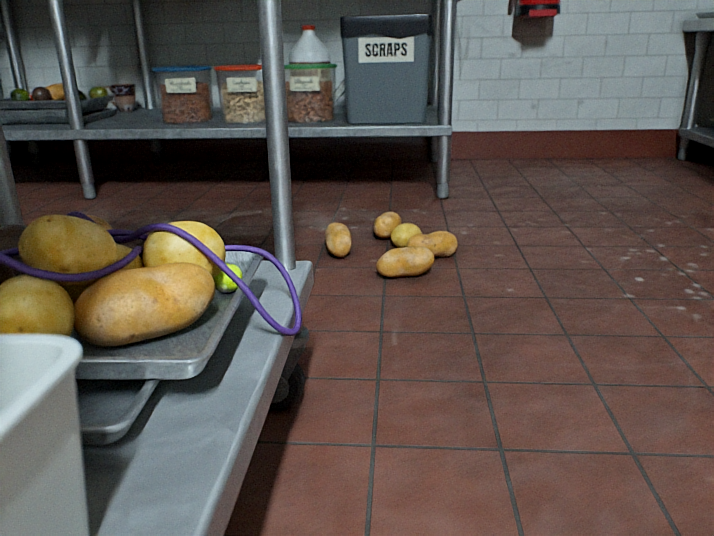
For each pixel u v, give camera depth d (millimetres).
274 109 663
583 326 1018
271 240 1493
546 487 658
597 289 1163
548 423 766
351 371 896
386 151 2452
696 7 2181
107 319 464
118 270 527
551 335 990
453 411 795
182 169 2356
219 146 2499
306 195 1918
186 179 2182
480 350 948
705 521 607
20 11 2369
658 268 1260
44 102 1967
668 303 1096
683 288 1159
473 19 2252
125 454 410
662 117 2323
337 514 627
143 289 482
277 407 800
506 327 1021
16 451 255
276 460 710
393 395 834
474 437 743
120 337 475
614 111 2329
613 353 930
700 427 752
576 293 1148
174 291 495
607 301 1110
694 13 2188
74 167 2443
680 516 614
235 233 1554
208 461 402
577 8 2212
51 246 454
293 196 1910
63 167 2449
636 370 882
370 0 2257
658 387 838
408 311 1089
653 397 815
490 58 2296
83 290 515
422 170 2240
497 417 781
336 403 819
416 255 1209
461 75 2326
